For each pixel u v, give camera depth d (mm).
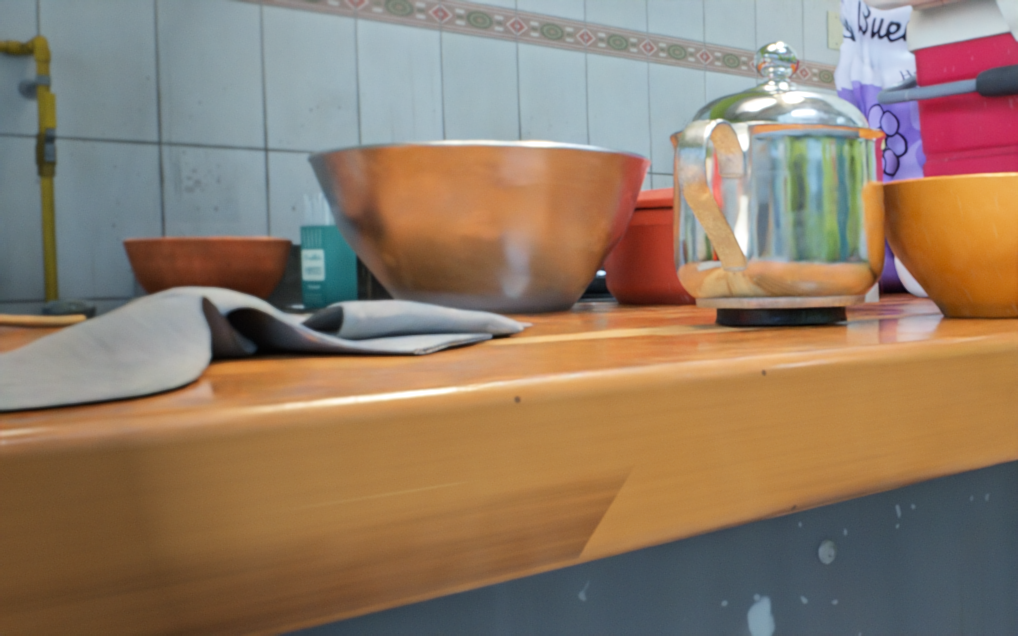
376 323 357
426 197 615
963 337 371
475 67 2684
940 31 892
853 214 443
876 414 332
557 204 640
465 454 237
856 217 444
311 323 363
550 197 635
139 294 2116
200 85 2246
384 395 227
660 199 780
